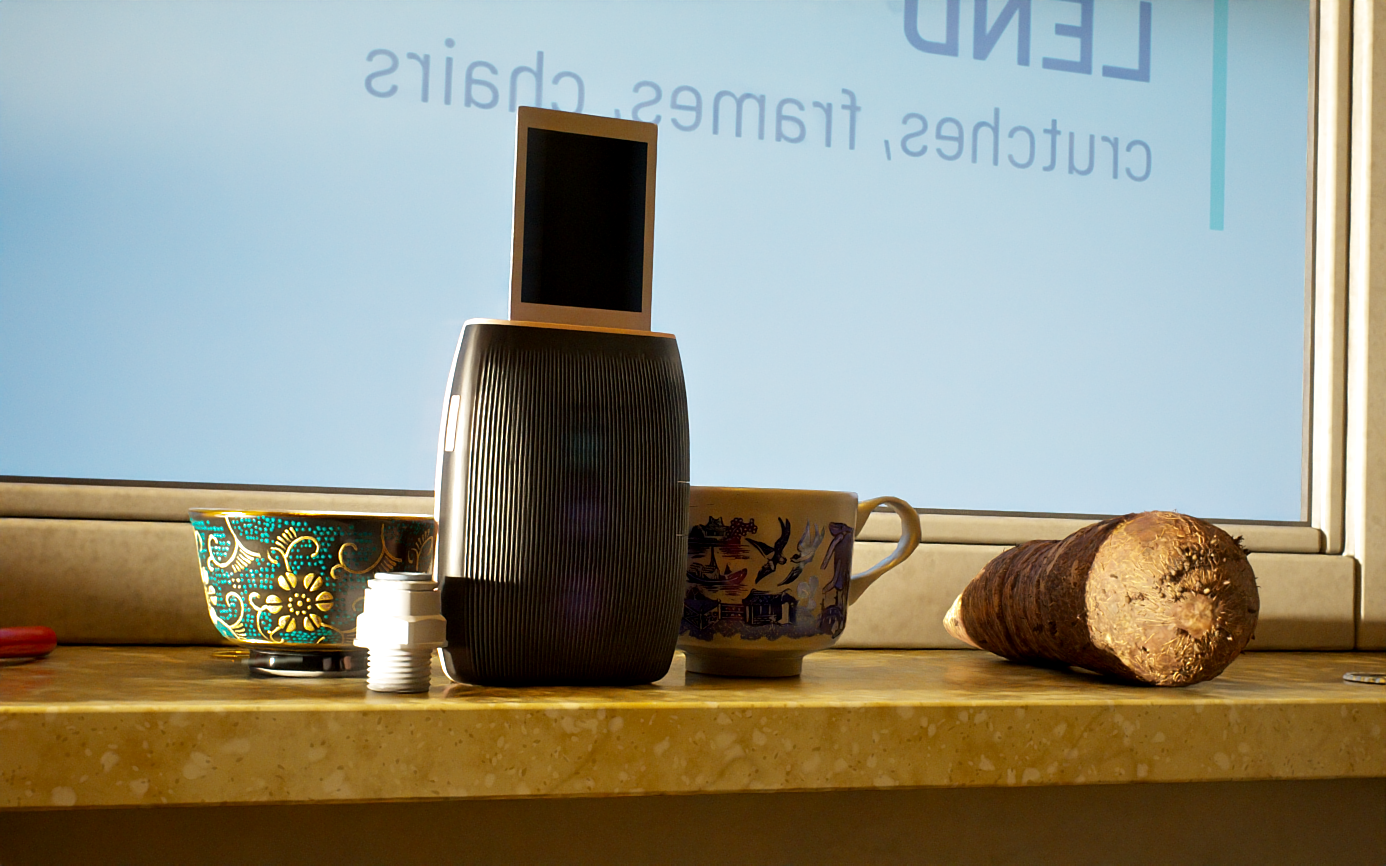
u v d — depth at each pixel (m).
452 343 0.791
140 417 0.744
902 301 0.869
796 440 0.847
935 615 0.840
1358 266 0.938
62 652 0.679
